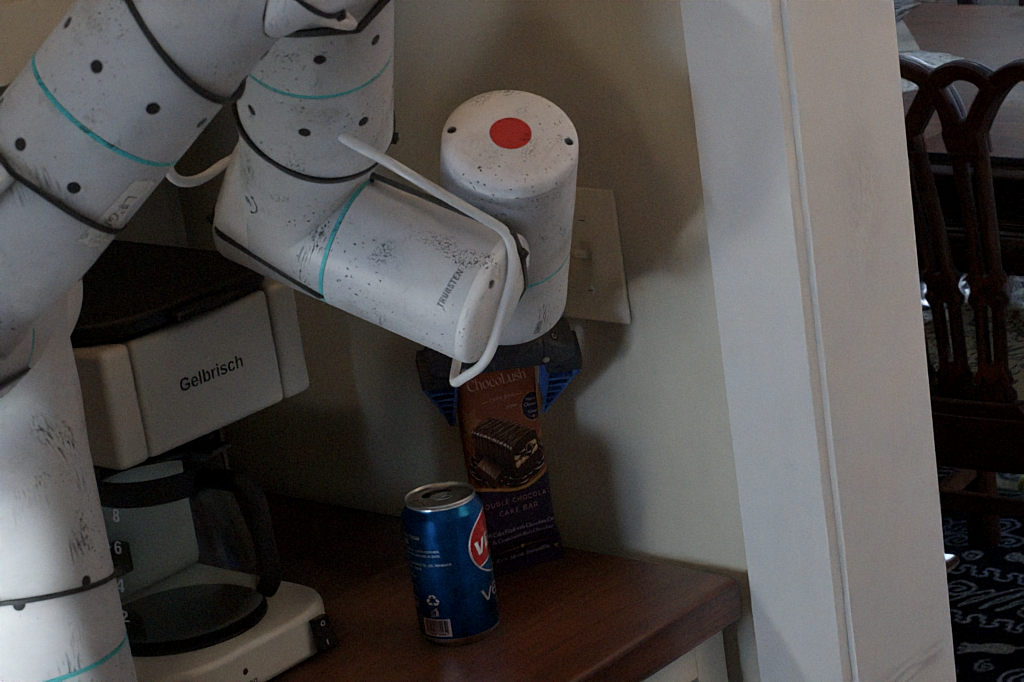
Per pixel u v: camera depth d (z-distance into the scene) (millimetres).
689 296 2086
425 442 2318
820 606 2094
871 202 2059
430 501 2023
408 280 1810
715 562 2164
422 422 2311
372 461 2366
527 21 2090
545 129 1866
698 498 2151
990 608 4233
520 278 1865
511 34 2105
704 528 2158
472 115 1865
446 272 1806
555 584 2145
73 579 1714
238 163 1818
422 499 2029
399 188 1831
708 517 2152
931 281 3794
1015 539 4500
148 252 2025
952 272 3768
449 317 1809
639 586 2124
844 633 2101
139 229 2352
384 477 2364
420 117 2192
